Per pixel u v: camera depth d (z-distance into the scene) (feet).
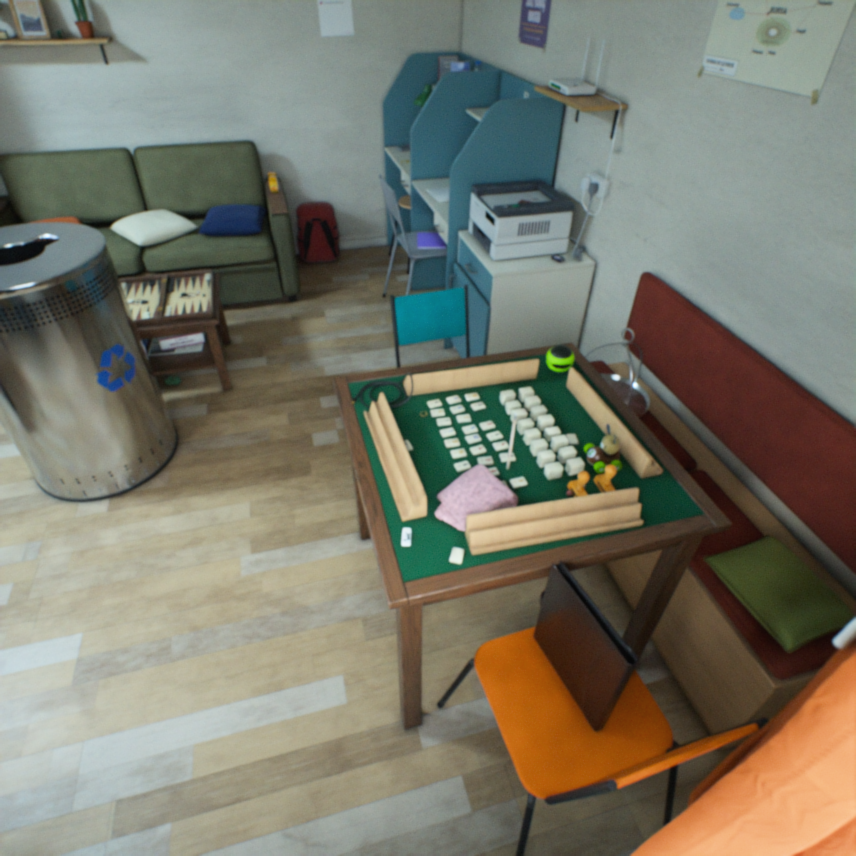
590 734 4.176
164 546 7.269
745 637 4.819
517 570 4.103
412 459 5.007
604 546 4.276
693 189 6.369
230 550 7.230
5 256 7.215
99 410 7.132
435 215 10.180
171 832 4.912
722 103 5.779
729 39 5.563
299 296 12.581
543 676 4.508
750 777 1.373
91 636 6.307
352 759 5.369
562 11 8.341
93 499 7.824
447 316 7.238
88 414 7.066
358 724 5.613
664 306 6.876
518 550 4.252
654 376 7.633
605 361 8.779
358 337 11.262
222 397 9.708
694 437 6.916
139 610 6.561
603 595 6.770
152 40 10.962
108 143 11.829
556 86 7.799
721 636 5.152
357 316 11.912
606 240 8.209
